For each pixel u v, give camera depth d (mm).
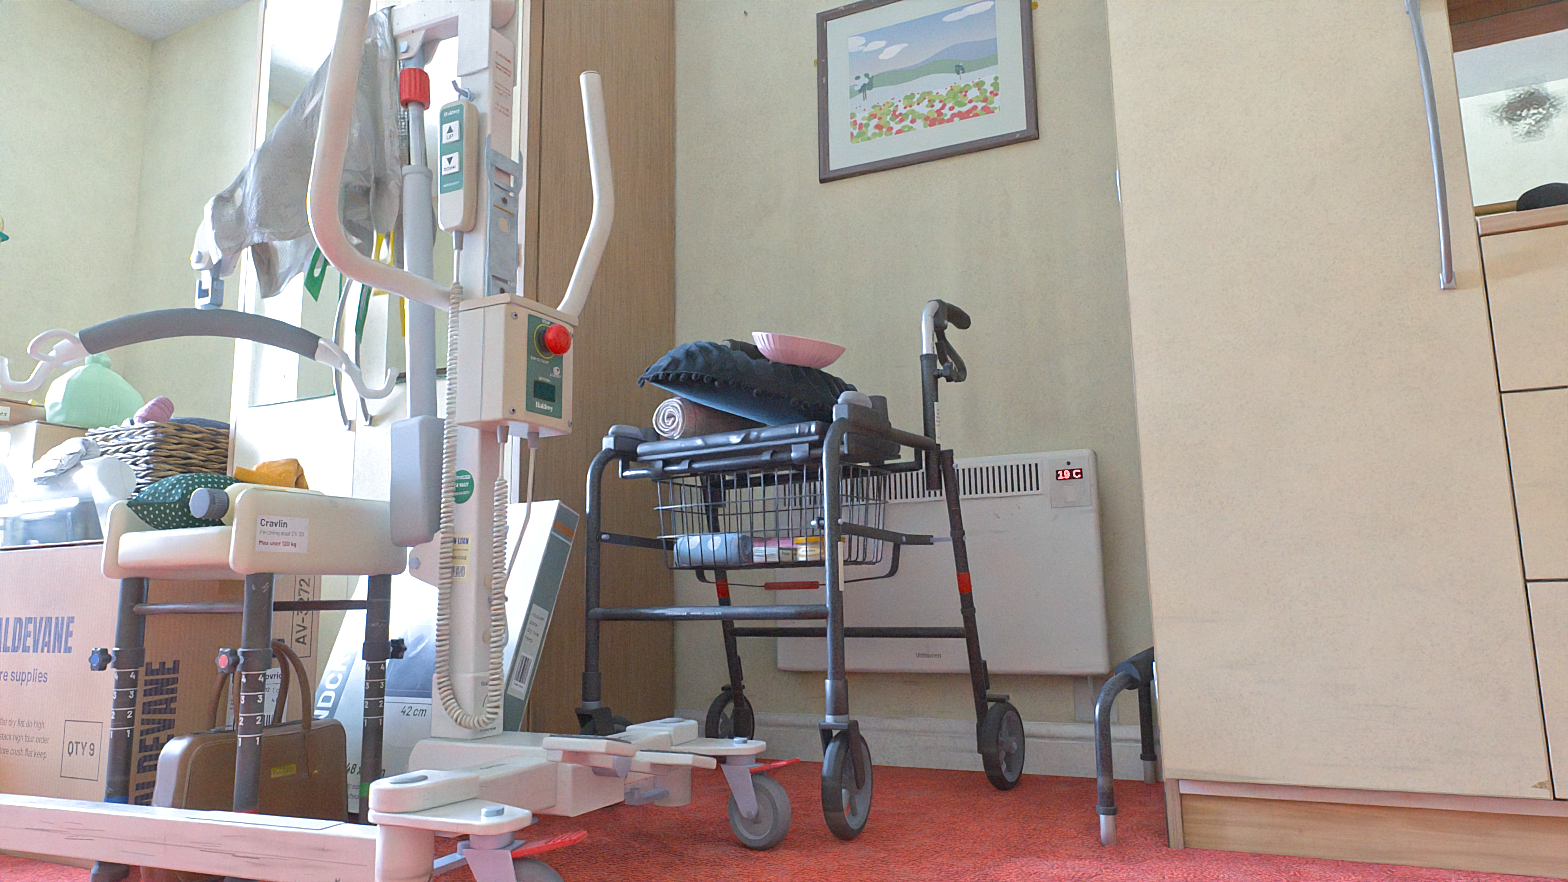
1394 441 1273
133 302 3422
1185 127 1439
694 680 2272
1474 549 1220
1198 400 1382
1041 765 1902
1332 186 1344
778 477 1899
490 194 1392
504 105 1449
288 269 1674
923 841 1404
